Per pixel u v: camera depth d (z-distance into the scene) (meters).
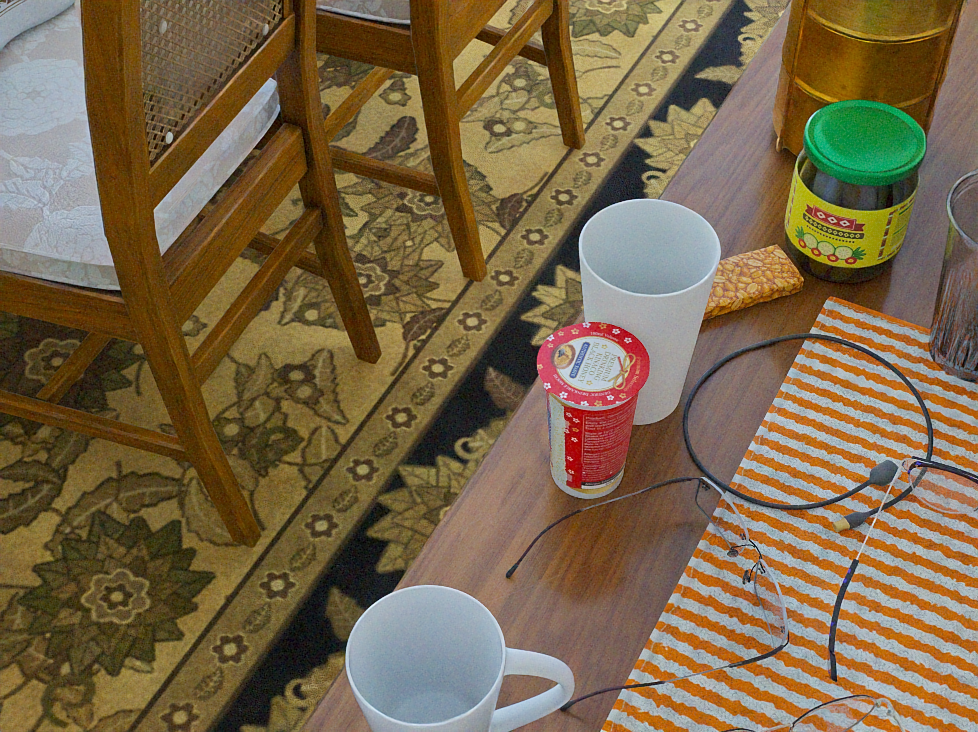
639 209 0.947
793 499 0.950
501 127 2.413
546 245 2.221
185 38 1.425
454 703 0.851
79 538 1.872
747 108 1.227
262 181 1.710
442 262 2.200
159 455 1.960
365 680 0.803
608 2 2.644
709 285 0.906
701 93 2.463
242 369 2.061
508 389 2.029
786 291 1.073
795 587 0.905
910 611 0.892
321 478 1.930
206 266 1.646
